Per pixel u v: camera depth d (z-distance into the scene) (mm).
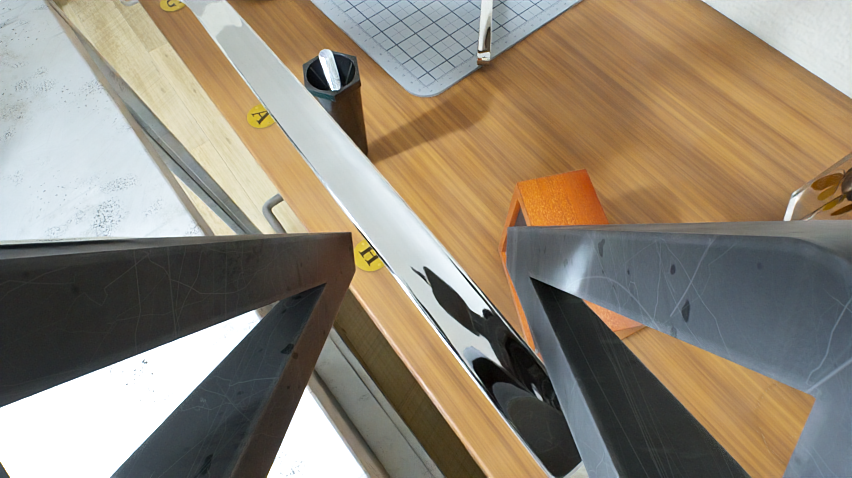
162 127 643
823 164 382
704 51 438
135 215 325
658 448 54
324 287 82
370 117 407
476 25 451
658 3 467
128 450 260
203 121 1418
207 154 1365
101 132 357
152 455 55
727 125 400
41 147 351
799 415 299
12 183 337
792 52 434
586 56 437
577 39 446
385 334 325
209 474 53
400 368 1093
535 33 450
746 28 455
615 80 423
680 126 400
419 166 384
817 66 424
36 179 339
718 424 297
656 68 429
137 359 282
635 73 427
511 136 397
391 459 875
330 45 446
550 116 406
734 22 454
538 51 440
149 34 1583
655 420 57
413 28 450
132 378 277
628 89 419
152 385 275
